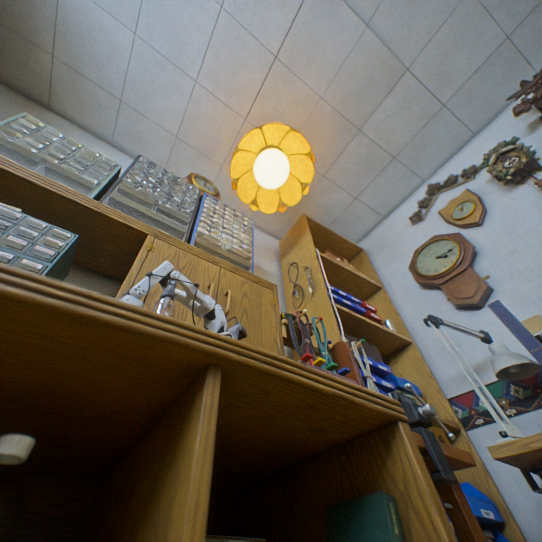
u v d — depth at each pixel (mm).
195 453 321
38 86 1565
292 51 1460
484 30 1451
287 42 1439
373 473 529
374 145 1759
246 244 1337
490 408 903
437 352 1416
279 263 1959
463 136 1751
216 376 392
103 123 1668
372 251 2066
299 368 462
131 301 514
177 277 632
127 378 419
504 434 822
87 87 1562
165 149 1752
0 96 1485
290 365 456
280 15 1385
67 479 697
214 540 546
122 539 417
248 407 495
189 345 372
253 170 1617
